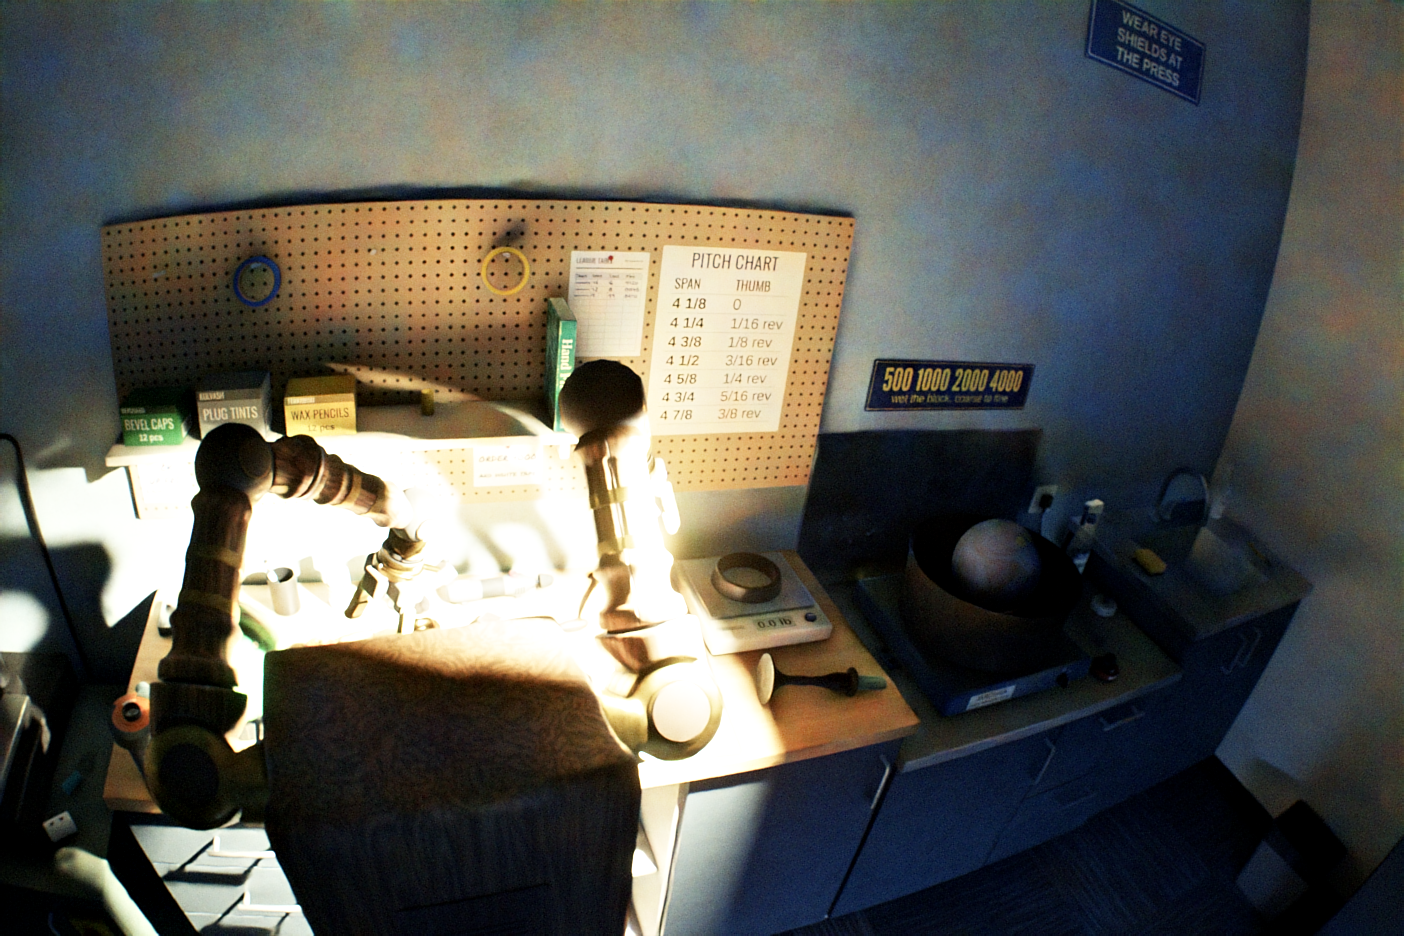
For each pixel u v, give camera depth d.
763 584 1.729
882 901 1.884
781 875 1.629
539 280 1.462
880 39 1.443
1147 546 2.285
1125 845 2.181
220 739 0.598
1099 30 1.558
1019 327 1.896
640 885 1.727
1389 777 1.636
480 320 1.461
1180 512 2.412
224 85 1.098
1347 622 1.910
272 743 0.579
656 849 1.560
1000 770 1.722
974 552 1.726
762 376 1.709
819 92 1.465
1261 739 2.223
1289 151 1.944
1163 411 2.244
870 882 1.794
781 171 1.524
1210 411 2.342
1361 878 1.638
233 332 1.300
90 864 1.056
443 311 1.428
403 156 1.285
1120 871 2.081
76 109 0.989
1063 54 1.569
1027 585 1.694
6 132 0.932
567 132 1.362
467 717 0.656
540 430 1.450
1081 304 1.929
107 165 1.070
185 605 0.640
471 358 1.489
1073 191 1.757
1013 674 1.681
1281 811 2.073
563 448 1.480
